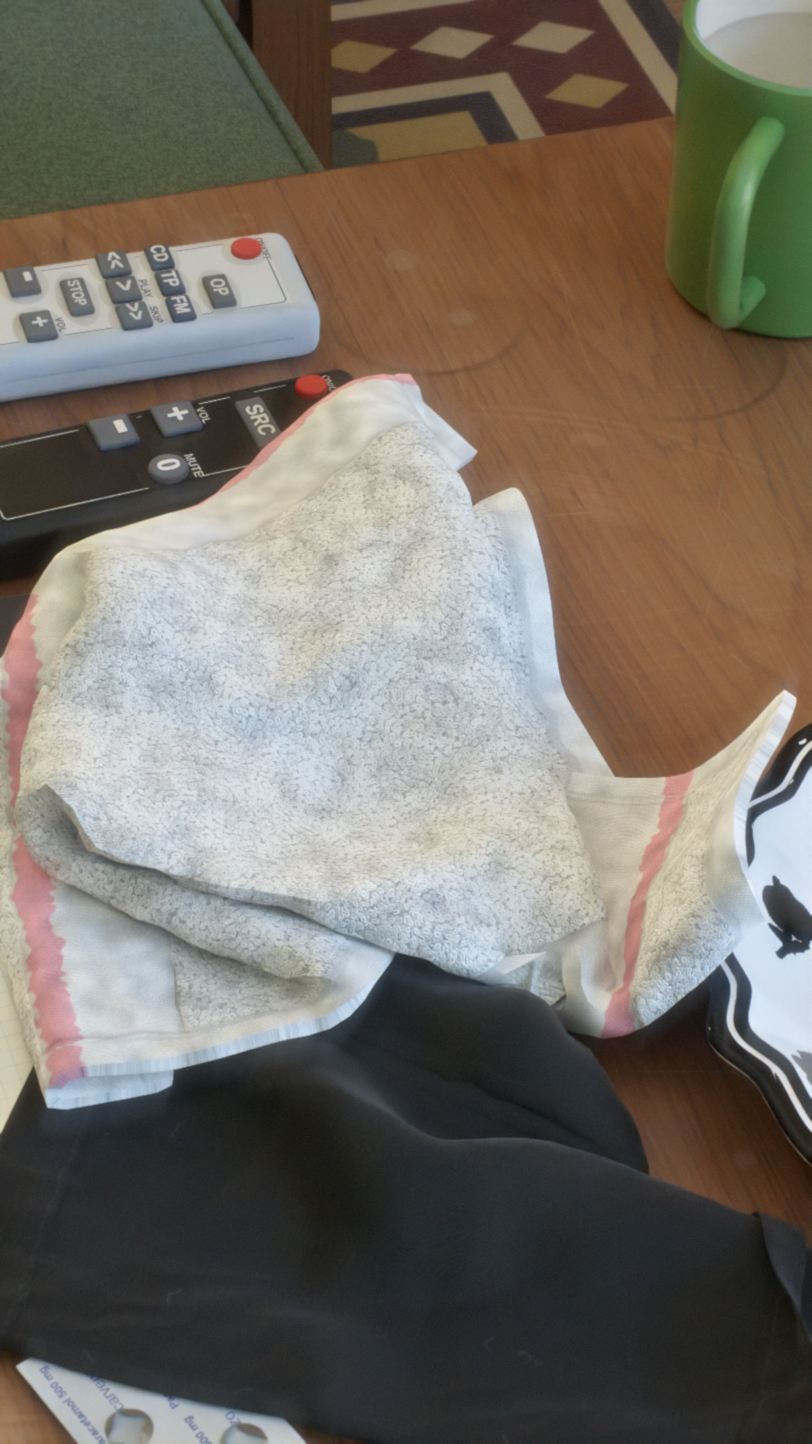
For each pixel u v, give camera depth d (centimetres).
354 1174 83.5
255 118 136.9
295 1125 84.8
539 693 98.1
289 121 137.7
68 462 102.7
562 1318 82.6
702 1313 82.4
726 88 105.9
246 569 97.6
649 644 100.7
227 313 108.3
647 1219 83.3
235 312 108.4
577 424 108.1
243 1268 83.4
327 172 117.6
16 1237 83.5
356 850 90.6
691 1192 84.1
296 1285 83.1
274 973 88.1
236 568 97.6
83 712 92.4
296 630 95.4
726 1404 80.7
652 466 106.7
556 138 119.5
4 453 102.9
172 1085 87.1
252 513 100.3
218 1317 81.9
